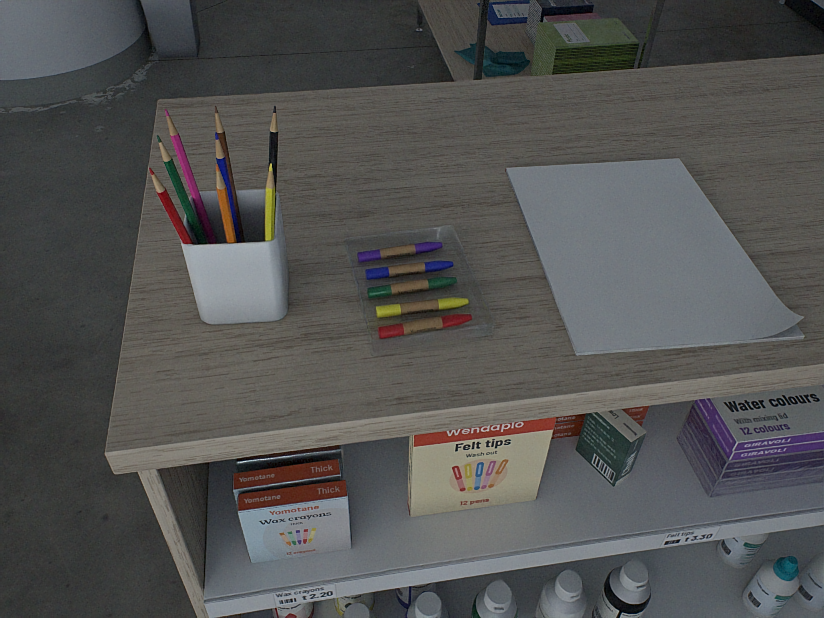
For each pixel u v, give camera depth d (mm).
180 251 746
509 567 823
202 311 656
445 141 909
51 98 2852
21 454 1697
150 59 3149
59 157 2590
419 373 633
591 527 829
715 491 852
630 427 819
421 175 854
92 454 1699
